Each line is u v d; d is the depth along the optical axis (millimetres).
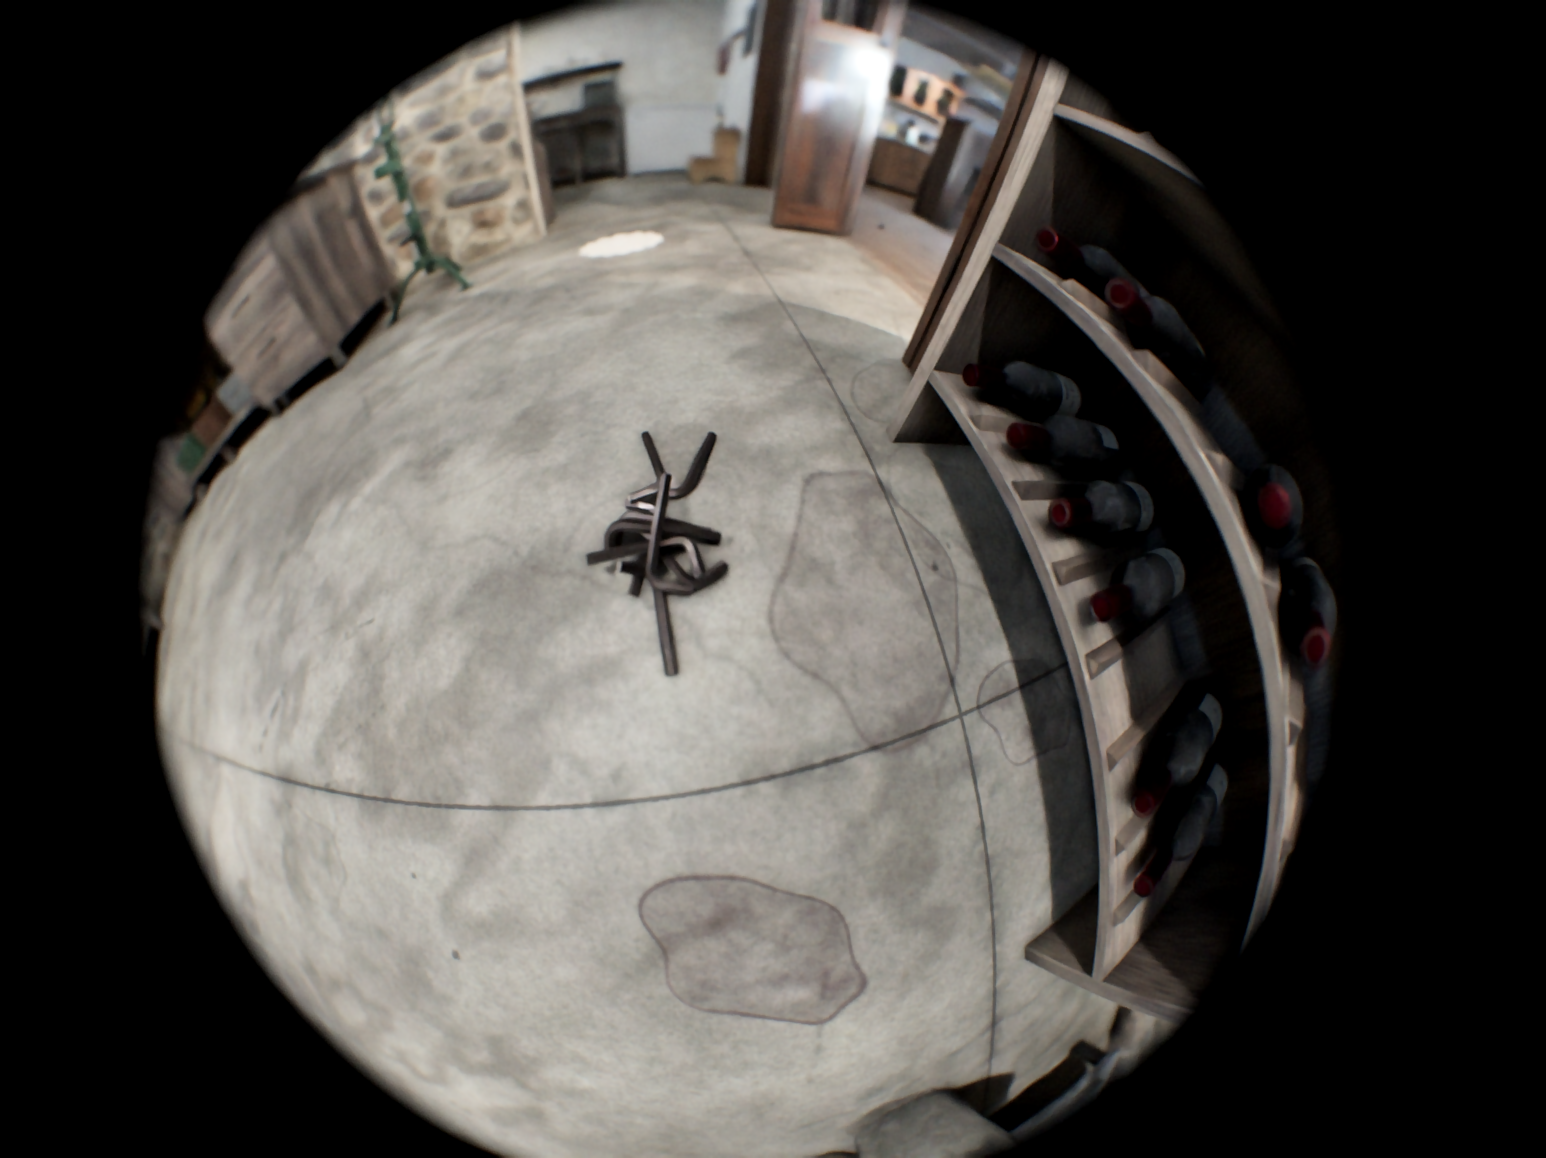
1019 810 346
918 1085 158
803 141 656
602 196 1442
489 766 323
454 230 710
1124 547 322
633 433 510
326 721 288
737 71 841
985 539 497
